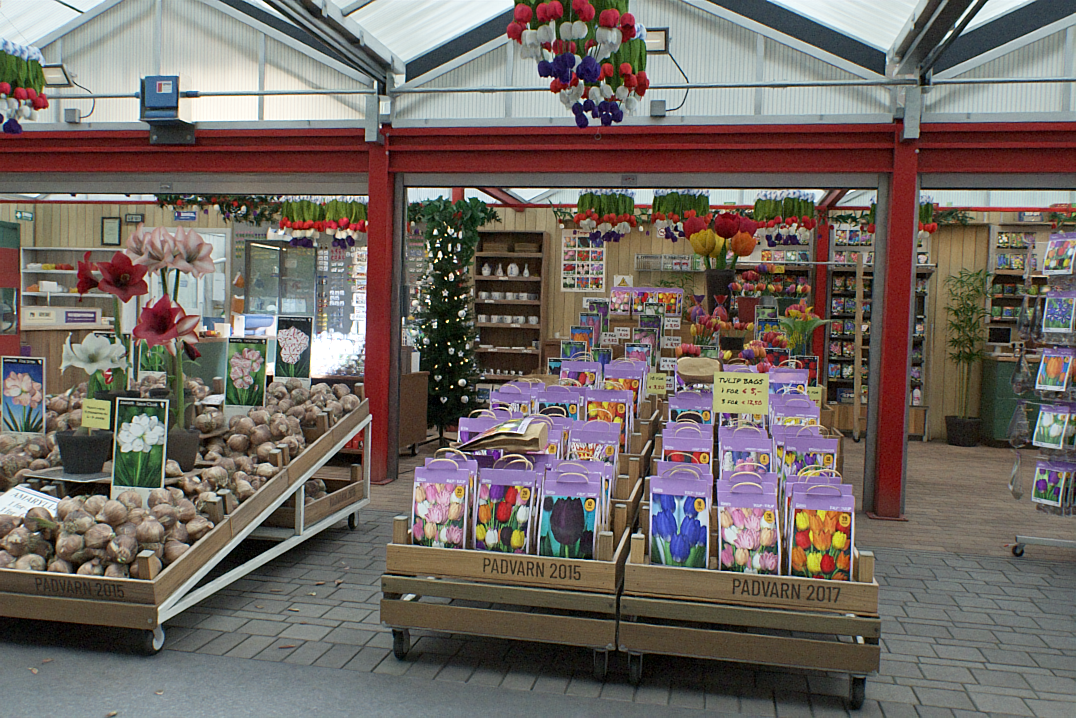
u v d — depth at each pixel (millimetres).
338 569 4018
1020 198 9289
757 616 2705
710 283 7100
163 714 2539
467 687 2788
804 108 5475
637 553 2802
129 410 3415
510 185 5955
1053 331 4309
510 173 5956
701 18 5571
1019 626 3534
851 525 2721
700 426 3564
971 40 5405
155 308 3582
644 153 5678
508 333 10302
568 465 3155
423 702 2671
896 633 3410
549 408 3905
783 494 3225
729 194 9842
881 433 5423
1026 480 7020
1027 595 3953
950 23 4560
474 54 5834
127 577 2983
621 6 3624
